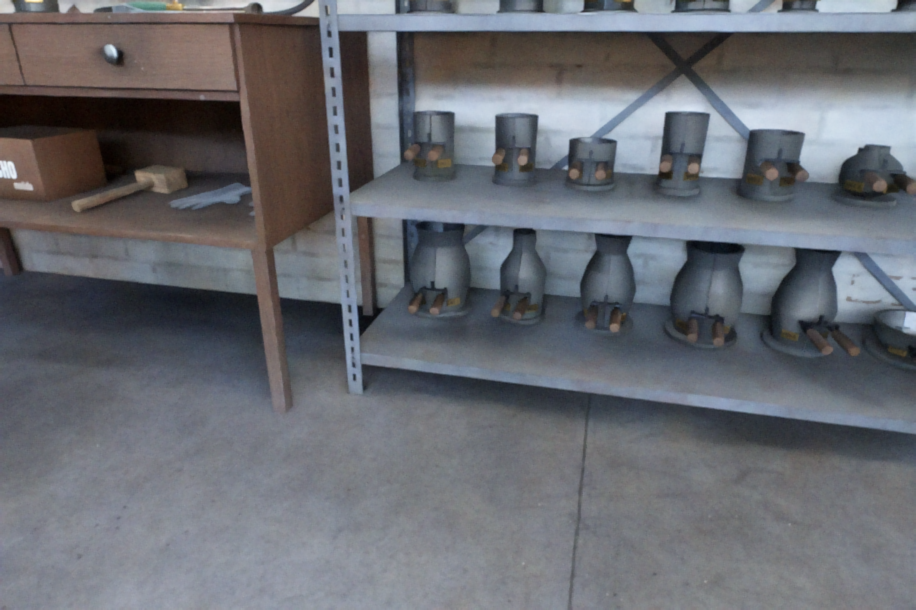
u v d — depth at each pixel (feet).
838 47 4.866
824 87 4.977
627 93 5.345
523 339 5.241
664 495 4.045
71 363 5.635
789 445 4.544
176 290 7.239
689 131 4.545
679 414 4.910
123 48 3.913
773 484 4.148
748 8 4.893
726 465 4.330
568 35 5.289
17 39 4.068
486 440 4.587
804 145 5.186
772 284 5.677
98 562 3.517
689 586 3.378
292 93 4.437
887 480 4.189
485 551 3.602
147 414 4.885
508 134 4.858
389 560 3.538
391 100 5.868
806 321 4.872
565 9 5.207
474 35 5.469
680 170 4.672
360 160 5.771
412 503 3.968
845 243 3.817
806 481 4.177
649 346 5.131
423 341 5.200
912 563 3.531
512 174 4.978
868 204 4.413
